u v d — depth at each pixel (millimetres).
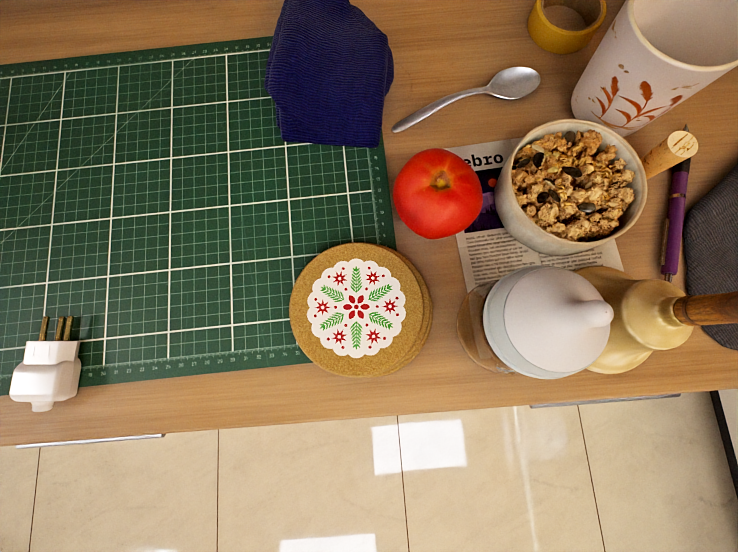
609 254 263
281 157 282
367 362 232
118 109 294
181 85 298
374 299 240
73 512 1056
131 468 1077
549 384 246
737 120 284
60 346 239
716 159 278
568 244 231
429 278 263
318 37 272
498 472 1053
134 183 280
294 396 248
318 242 267
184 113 292
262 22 313
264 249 267
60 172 284
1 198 280
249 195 276
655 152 251
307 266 246
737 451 949
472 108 291
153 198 277
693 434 1063
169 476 1071
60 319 252
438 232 228
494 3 312
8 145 290
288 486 1058
